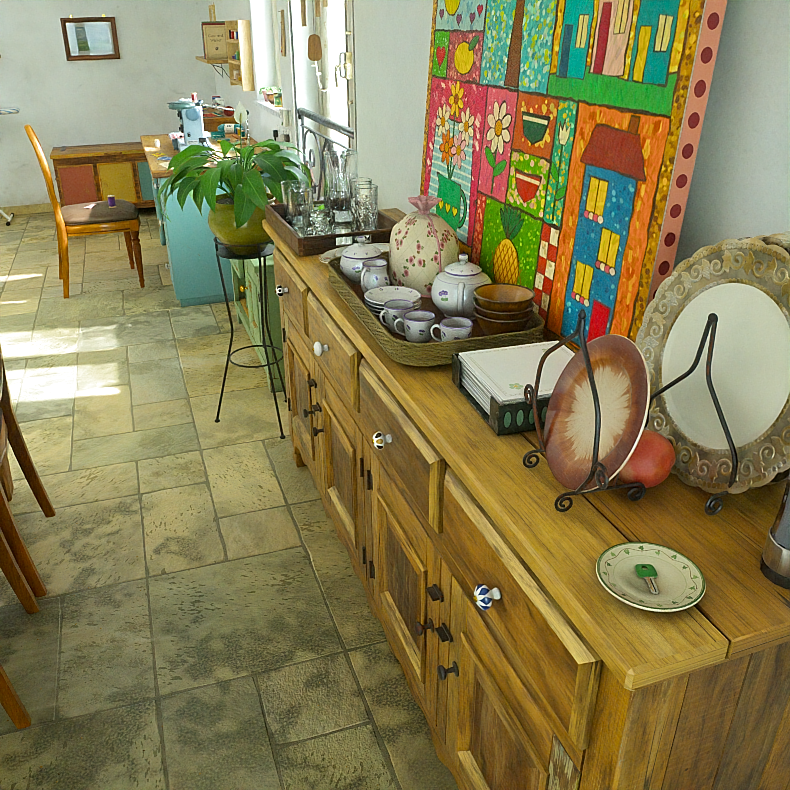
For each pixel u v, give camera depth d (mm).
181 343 3839
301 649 1974
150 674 1896
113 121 6429
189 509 2541
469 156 1748
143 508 2547
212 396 3300
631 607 826
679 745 887
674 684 822
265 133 4670
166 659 1942
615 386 975
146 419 3113
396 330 1439
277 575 2238
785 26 993
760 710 916
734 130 1109
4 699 1697
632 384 933
